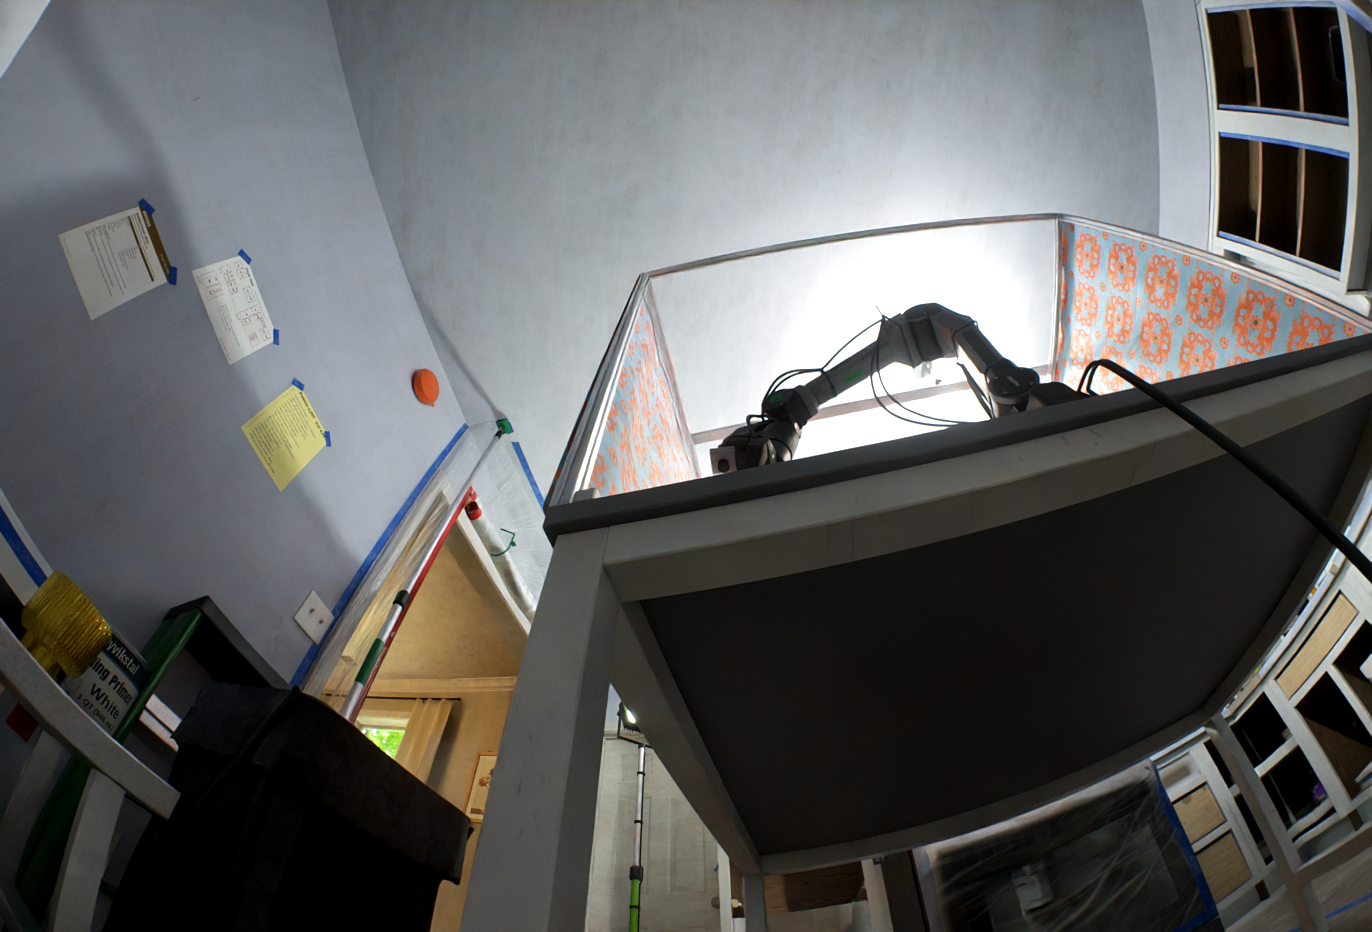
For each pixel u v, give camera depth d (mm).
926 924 788
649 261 1896
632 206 1780
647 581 347
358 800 440
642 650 392
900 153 1644
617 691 423
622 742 2894
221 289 935
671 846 2249
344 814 409
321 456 1296
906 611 434
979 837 865
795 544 331
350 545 1356
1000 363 517
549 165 1684
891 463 348
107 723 271
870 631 448
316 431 1287
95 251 536
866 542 331
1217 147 1118
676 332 2053
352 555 1355
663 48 1455
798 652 461
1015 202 1705
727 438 729
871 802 714
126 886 195
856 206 1768
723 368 2138
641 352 1056
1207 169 1217
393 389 1724
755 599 419
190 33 633
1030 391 436
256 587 959
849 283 1936
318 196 1325
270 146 1068
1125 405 321
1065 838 802
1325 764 627
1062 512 377
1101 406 329
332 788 410
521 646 2458
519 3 1326
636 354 997
